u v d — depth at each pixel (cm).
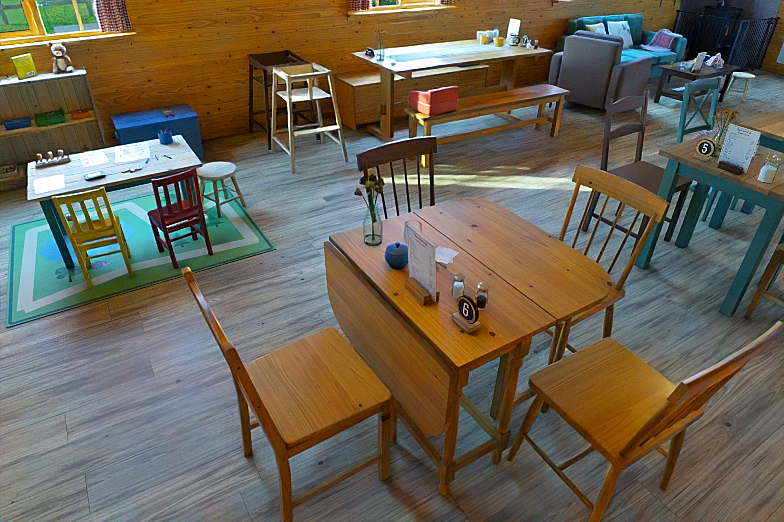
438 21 554.1
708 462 195.0
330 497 182.5
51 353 241.0
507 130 512.6
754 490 184.7
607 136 306.9
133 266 302.7
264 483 186.7
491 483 187.8
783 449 199.6
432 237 191.3
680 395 117.6
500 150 466.5
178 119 411.8
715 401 220.9
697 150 259.8
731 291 264.0
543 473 191.4
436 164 437.2
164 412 213.1
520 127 521.0
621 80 509.4
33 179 288.0
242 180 406.3
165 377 229.7
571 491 185.1
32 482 184.2
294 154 452.8
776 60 758.7
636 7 709.8
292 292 284.2
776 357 244.0
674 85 679.6
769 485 186.3
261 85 486.4
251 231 338.5
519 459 196.5
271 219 353.4
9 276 292.5
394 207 370.2
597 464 194.6
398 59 441.1
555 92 470.4
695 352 246.9
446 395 140.8
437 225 198.9
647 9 724.2
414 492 184.6
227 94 473.6
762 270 307.6
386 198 382.1
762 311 274.0
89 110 417.1
